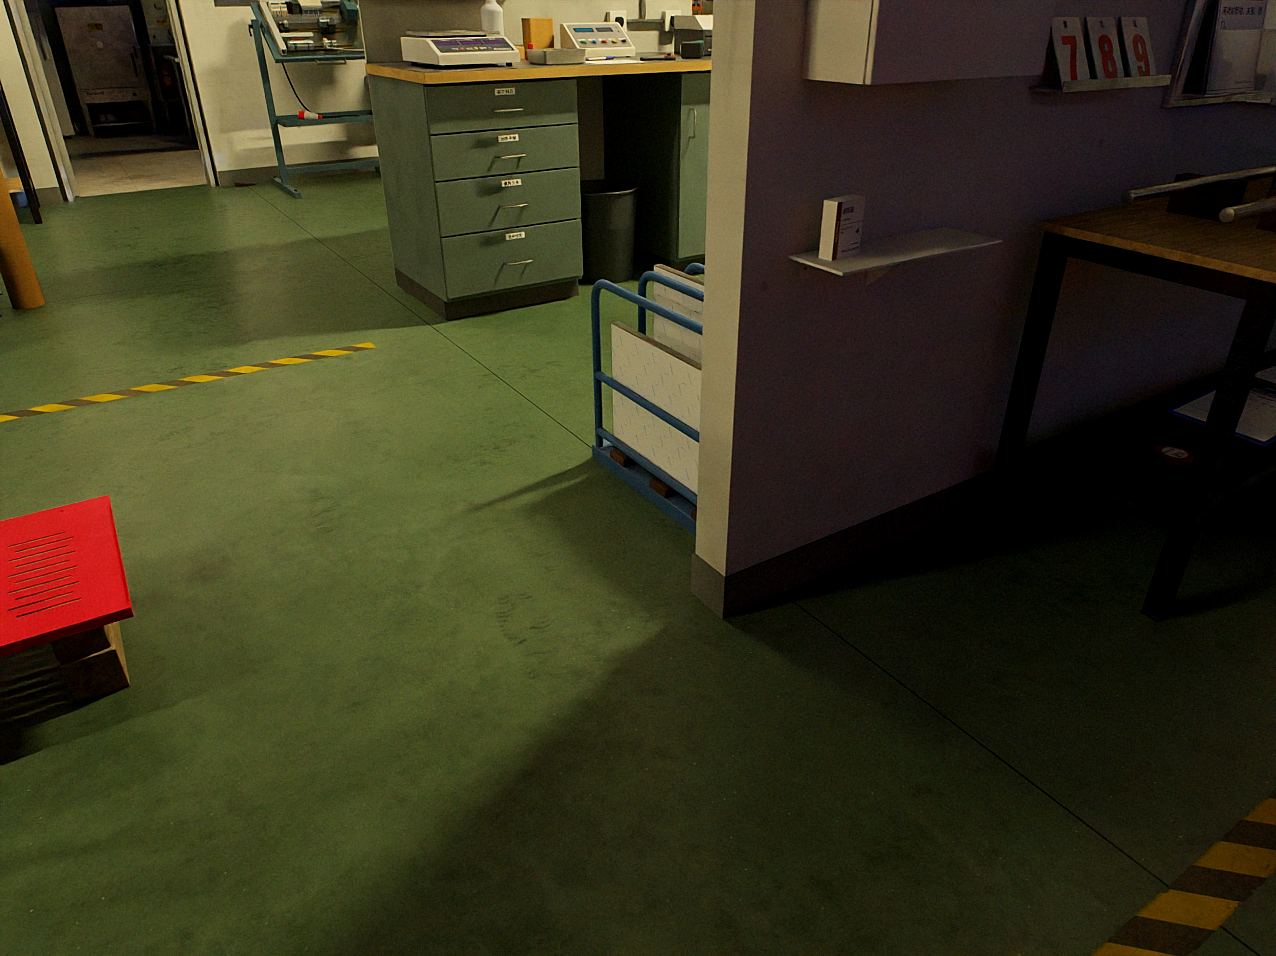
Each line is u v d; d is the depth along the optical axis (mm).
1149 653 1665
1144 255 1580
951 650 1676
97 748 1456
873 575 1895
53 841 1292
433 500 2184
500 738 1478
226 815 1336
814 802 1358
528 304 3589
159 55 8741
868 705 1545
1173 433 2014
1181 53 1819
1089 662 1643
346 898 1212
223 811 1343
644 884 1232
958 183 1627
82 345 3184
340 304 3603
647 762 1431
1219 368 2597
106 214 5186
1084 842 1290
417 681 1602
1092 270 1998
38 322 3419
